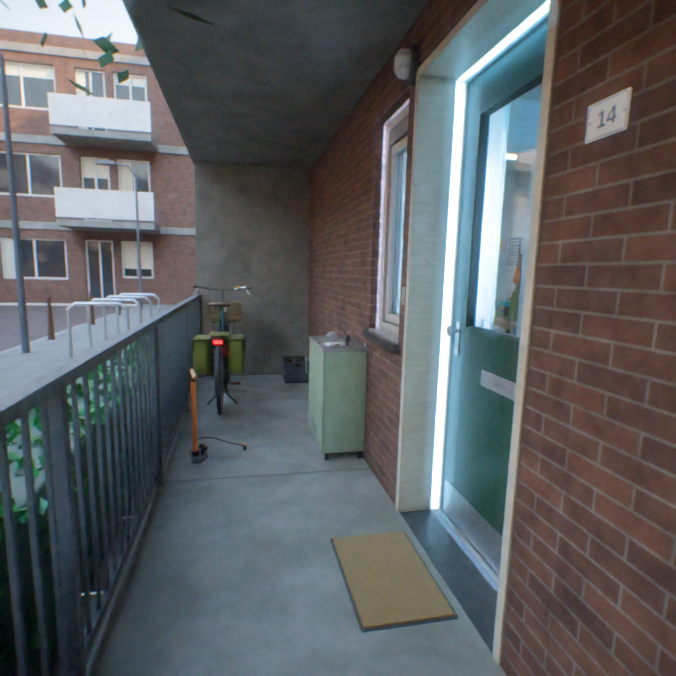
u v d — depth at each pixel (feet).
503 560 5.054
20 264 22.296
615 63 3.538
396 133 9.191
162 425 9.784
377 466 9.822
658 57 3.176
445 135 7.549
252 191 18.226
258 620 5.770
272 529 7.812
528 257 4.572
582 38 3.875
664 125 3.135
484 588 6.468
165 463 10.351
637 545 3.377
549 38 4.237
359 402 10.636
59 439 4.186
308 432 12.587
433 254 7.830
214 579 6.513
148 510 8.324
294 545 7.371
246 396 16.033
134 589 6.270
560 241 4.161
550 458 4.320
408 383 8.109
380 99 9.403
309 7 7.207
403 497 8.448
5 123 21.258
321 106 11.489
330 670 5.071
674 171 3.066
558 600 4.227
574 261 3.989
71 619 4.470
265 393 16.489
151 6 7.289
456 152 7.633
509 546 4.950
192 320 15.852
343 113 11.952
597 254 3.732
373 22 7.591
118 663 5.092
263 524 7.959
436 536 7.726
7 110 21.226
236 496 8.921
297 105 11.461
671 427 3.103
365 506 8.663
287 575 6.639
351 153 11.865
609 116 3.583
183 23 7.770
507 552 4.976
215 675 4.972
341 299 13.178
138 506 7.425
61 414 4.156
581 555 3.936
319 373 10.802
